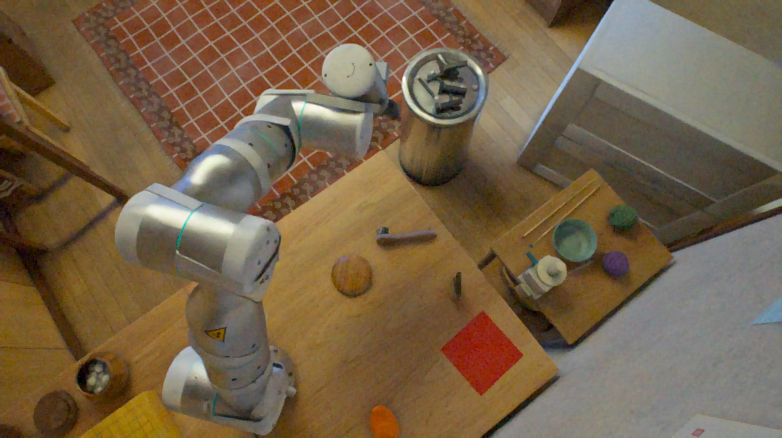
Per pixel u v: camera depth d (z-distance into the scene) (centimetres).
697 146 146.1
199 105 226.3
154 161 219.5
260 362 72.4
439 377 122.3
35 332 177.8
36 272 202.3
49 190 215.9
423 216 133.5
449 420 119.6
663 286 132.3
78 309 201.8
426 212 133.8
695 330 89.7
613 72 144.5
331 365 123.1
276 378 82.0
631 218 141.7
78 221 212.0
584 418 89.4
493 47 234.5
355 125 84.0
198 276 56.1
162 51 234.1
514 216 212.3
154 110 225.6
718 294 97.7
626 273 144.1
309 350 124.1
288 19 238.7
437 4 240.9
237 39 235.8
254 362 70.6
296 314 126.5
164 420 115.9
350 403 120.7
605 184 151.6
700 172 156.4
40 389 121.5
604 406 87.9
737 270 102.3
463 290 128.1
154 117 224.6
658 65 145.2
